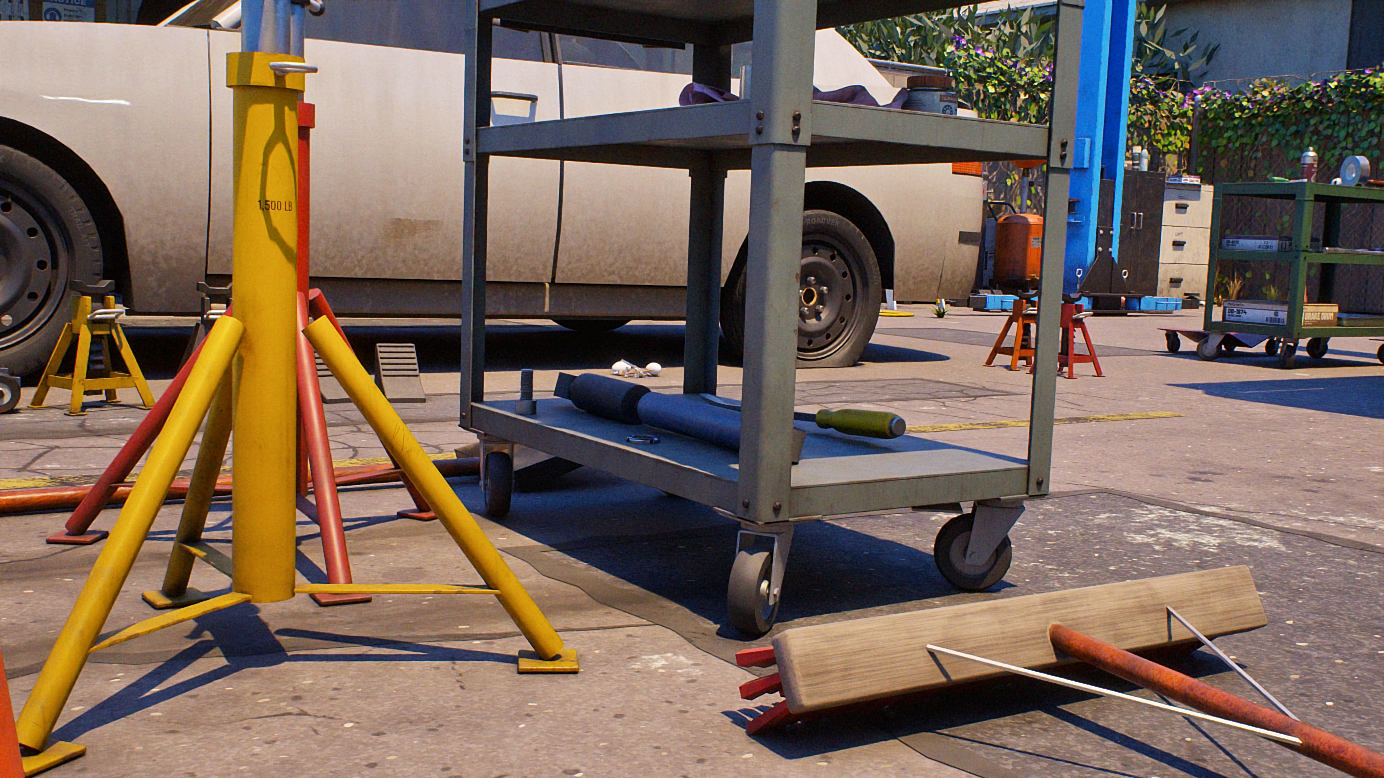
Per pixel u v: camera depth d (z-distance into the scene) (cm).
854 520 219.9
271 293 130.1
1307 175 599.1
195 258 364.8
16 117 335.4
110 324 311.7
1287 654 154.5
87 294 309.5
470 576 175.2
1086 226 962.0
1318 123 1185.4
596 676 137.6
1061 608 133.1
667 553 192.1
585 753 117.1
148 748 114.5
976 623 127.3
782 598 170.3
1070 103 168.9
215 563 144.2
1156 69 1384.1
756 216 148.7
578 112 420.7
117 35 348.1
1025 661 128.3
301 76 129.9
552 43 425.7
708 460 167.7
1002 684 139.3
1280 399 435.8
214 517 204.1
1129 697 114.8
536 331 607.5
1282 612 172.8
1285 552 208.3
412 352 358.8
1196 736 127.0
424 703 127.9
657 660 143.5
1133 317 959.9
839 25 206.5
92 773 109.0
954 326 768.2
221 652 140.4
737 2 210.2
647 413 190.3
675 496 234.4
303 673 135.1
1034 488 173.5
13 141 363.6
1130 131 1247.4
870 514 224.8
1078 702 135.3
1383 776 102.6
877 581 180.7
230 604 129.8
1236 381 493.4
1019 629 129.5
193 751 114.3
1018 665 127.7
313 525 201.3
